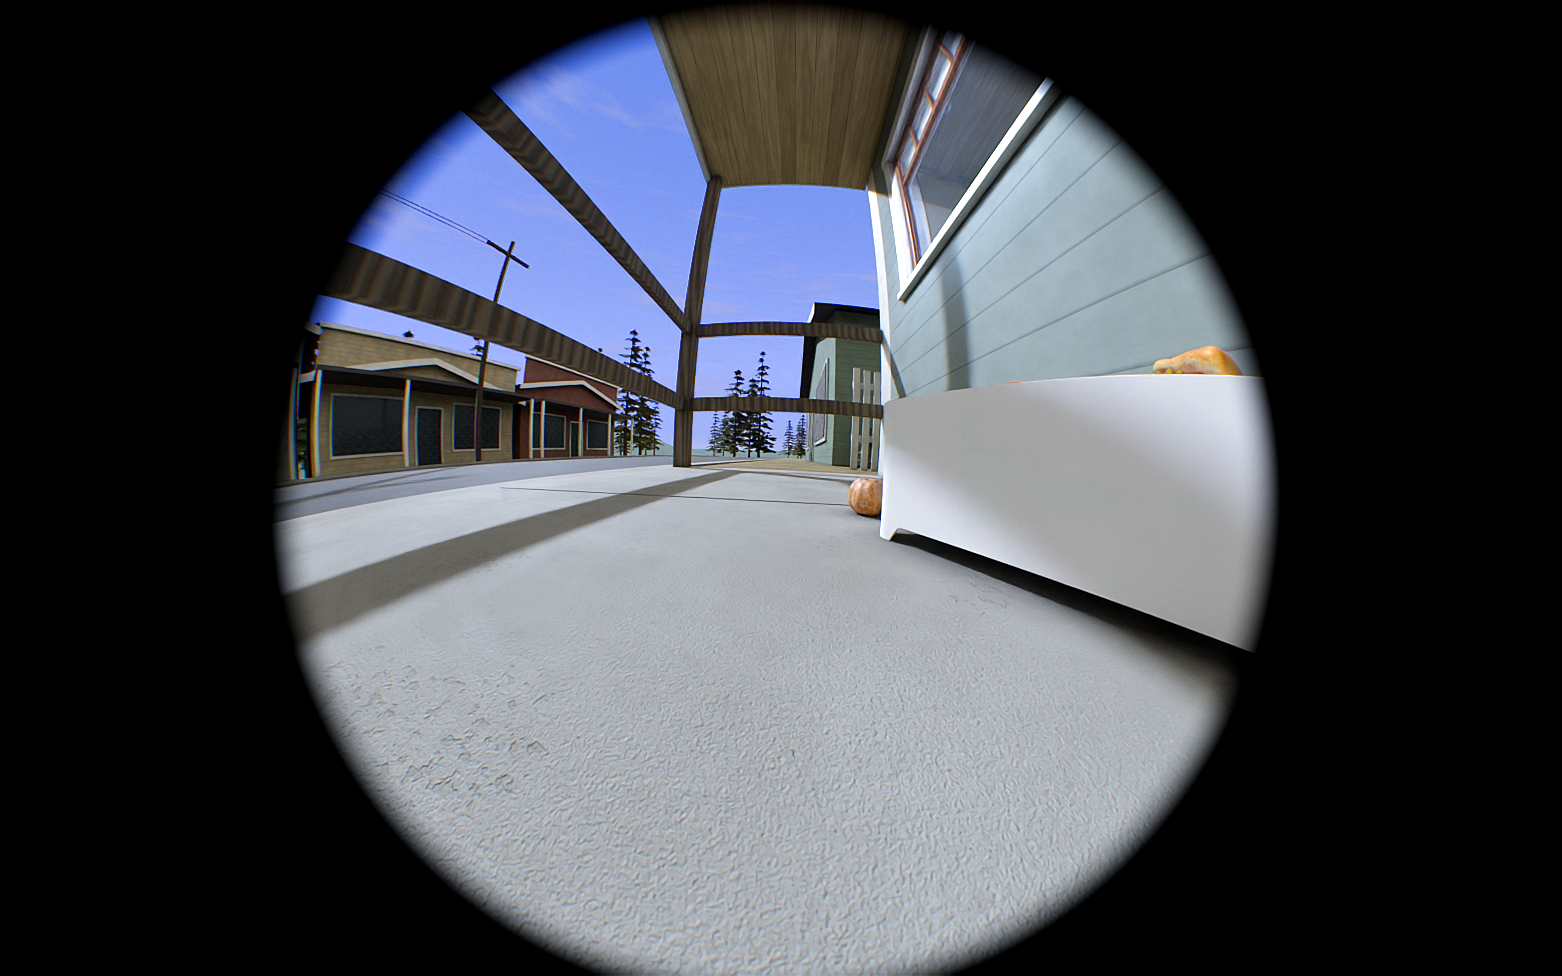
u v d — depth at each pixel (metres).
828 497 0.592
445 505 0.295
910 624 0.125
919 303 0.980
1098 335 0.244
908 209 0.911
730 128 0.856
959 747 0.052
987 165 0.288
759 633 0.120
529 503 0.369
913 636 0.114
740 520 0.346
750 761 0.056
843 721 0.070
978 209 0.433
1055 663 0.074
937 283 0.794
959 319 0.708
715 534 0.279
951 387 0.828
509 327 0.405
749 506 0.445
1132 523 0.074
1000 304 0.496
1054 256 0.273
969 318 0.652
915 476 0.238
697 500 0.481
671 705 0.073
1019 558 0.145
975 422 0.172
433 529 0.180
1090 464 0.097
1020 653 0.087
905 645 0.108
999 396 0.150
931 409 0.211
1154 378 0.052
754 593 0.160
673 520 0.327
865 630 0.123
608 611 0.122
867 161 1.086
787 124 0.831
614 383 0.935
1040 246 0.296
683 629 0.118
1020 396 0.135
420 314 0.185
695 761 0.054
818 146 1.010
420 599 0.077
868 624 0.128
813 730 0.067
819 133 0.891
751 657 0.103
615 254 0.711
